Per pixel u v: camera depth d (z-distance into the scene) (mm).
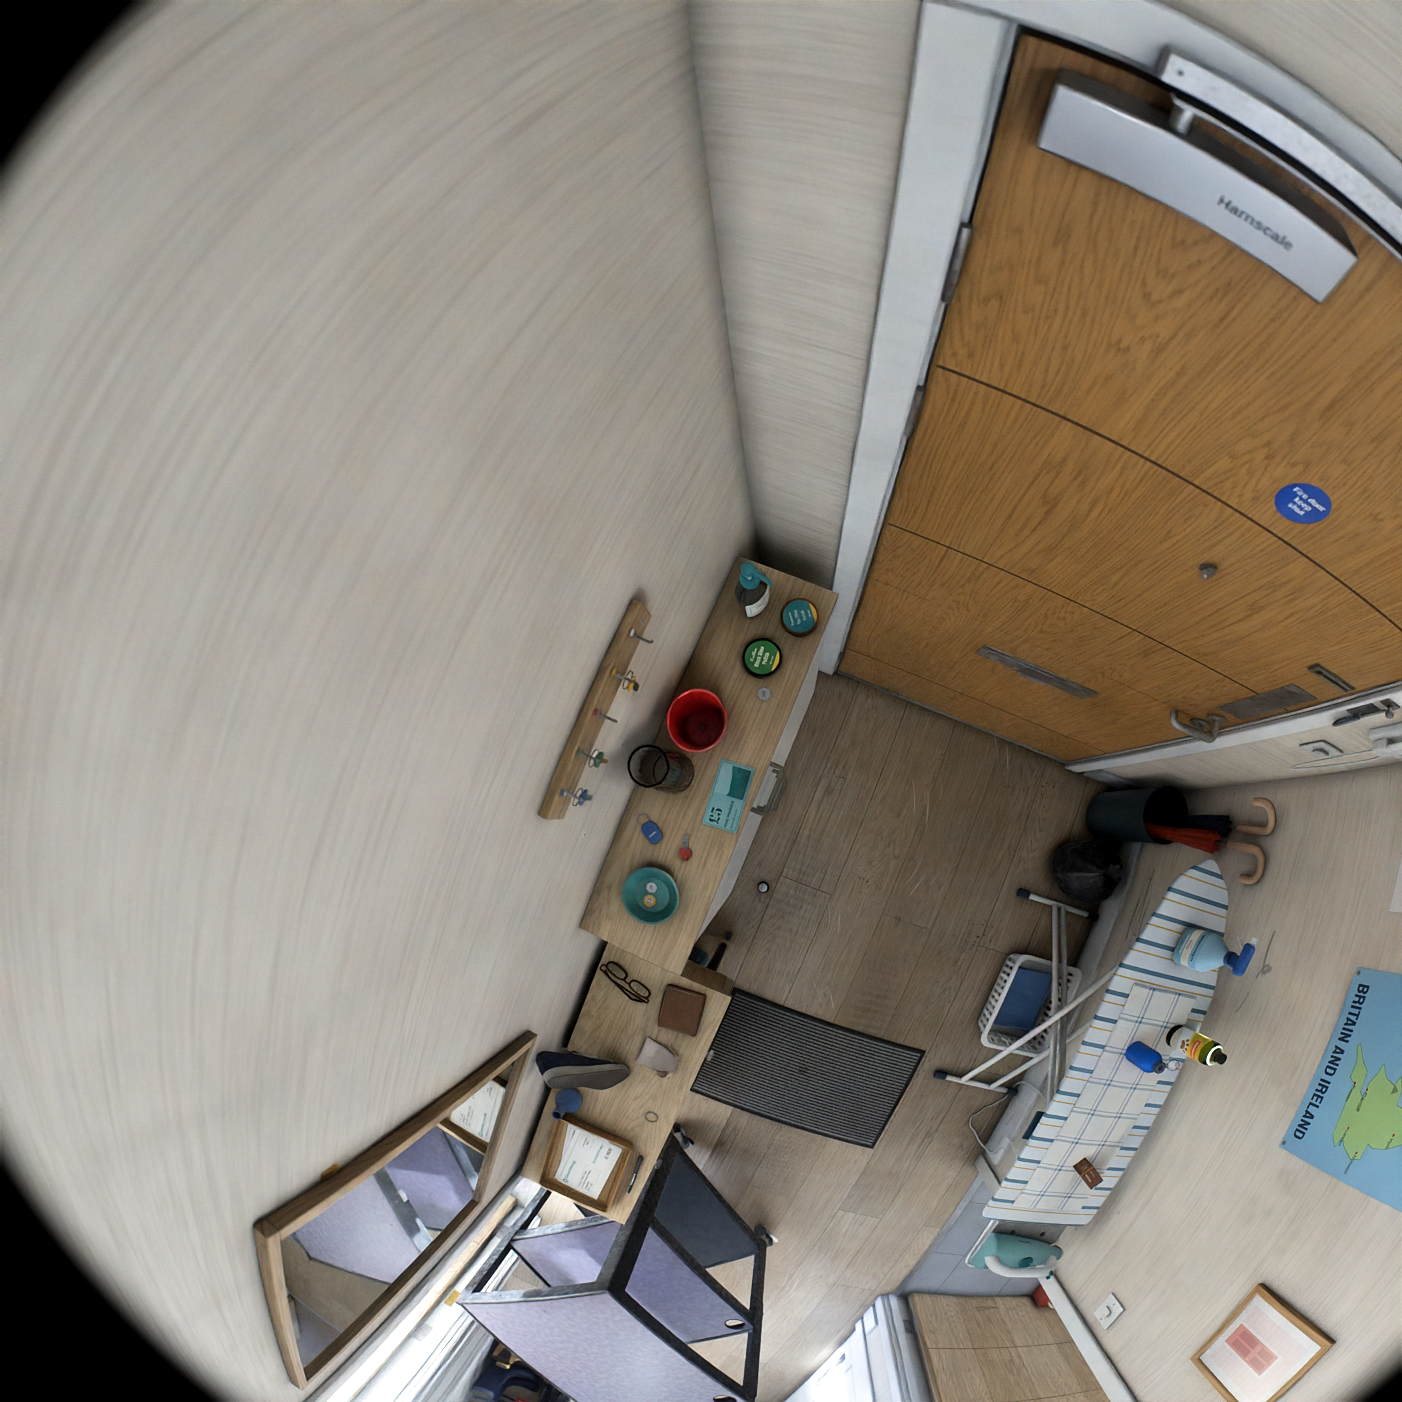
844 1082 1872
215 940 222
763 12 261
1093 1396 711
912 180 381
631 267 432
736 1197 1749
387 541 316
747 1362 894
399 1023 472
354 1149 385
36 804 94
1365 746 880
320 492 247
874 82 308
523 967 818
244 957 249
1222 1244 582
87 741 128
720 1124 1836
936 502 901
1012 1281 1574
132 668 152
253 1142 228
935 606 1288
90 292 67
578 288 383
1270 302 326
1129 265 381
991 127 314
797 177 431
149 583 154
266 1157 240
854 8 242
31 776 92
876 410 717
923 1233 1685
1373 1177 366
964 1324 1338
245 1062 239
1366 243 212
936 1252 1653
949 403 674
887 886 2050
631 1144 1130
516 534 460
